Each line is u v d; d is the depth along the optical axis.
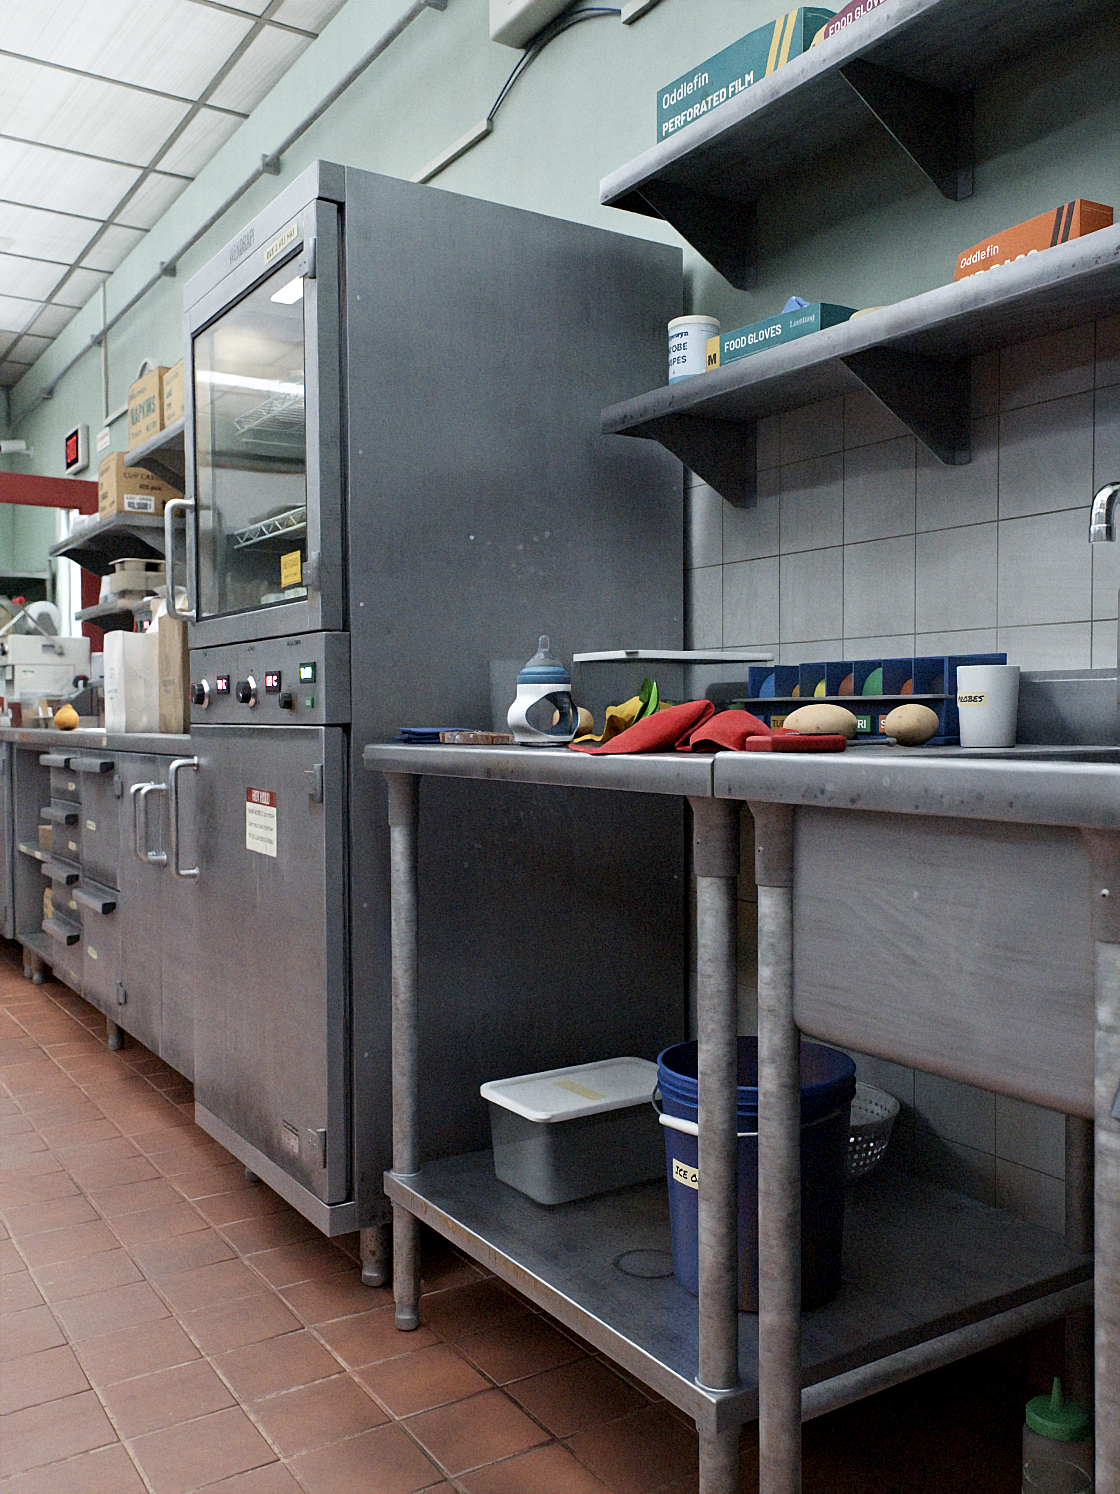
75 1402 1.797
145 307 5.491
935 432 1.876
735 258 2.264
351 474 2.038
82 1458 1.664
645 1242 1.727
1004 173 1.826
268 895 2.237
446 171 3.213
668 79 2.461
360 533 2.048
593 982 2.311
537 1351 1.927
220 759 2.442
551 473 2.239
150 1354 1.928
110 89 4.199
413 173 3.365
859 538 2.069
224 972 2.446
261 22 3.790
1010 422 1.824
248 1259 2.259
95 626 6.090
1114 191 1.684
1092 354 1.714
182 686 3.158
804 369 1.796
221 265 2.386
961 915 1.075
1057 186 1.755
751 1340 1.458
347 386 2.034
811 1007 1.227
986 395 1.857
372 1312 2.054
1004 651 1.839
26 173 4.845
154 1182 2.636
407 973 1.967
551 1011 2.263
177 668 3.186
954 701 1.721
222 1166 2.721
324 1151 2.039
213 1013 2.506
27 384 7.608
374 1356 1.914
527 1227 1.779
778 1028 1.256
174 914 2.872
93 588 6.081
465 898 2.165
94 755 3.474
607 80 2.629
